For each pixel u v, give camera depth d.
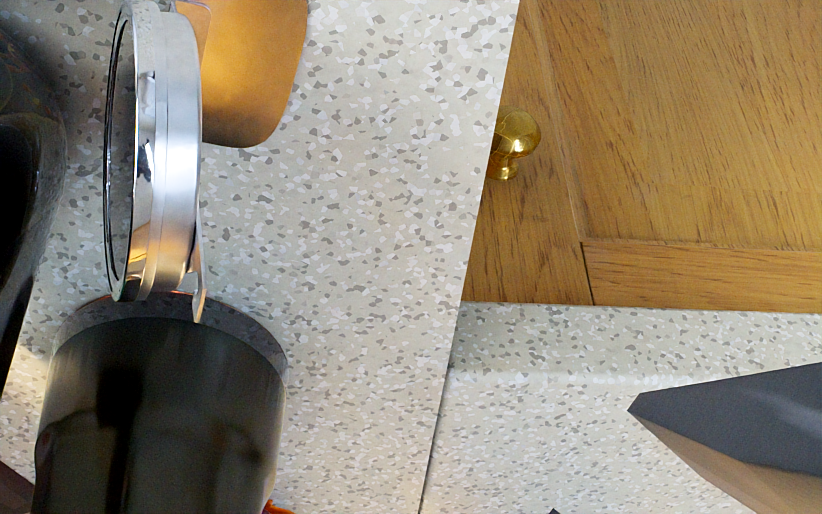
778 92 0.588
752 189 0.522
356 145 0.287
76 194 0.297
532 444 0.403
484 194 0.496
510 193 0.499
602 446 0.406
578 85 0.580
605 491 0.433
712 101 0.574
